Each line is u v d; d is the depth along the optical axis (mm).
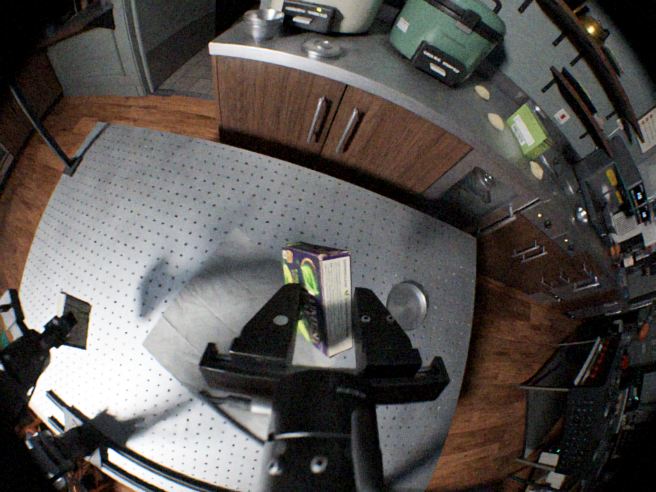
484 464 1124
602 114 529
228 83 567
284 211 527
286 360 125
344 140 728
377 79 498
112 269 383
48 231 328
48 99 767
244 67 510
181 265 436
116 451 238
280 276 484
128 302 379
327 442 76
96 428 249
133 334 364
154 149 482
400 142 674
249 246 485
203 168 505
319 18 442
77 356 292
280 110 656
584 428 640
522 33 485
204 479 302
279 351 130
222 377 120
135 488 221
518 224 830
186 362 384
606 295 1056
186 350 391
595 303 1263
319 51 457
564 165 803
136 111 1224
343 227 552
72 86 937
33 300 264
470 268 622
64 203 364
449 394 500
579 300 1317
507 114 709
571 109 662
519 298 1627
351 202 576
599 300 1182
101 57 780
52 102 850
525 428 1219
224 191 503
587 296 1205
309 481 60
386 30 660
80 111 1062
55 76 686
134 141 471
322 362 456
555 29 352
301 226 527
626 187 496
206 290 437
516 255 980
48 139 244
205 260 453
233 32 449
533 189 616
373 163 796
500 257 1132
